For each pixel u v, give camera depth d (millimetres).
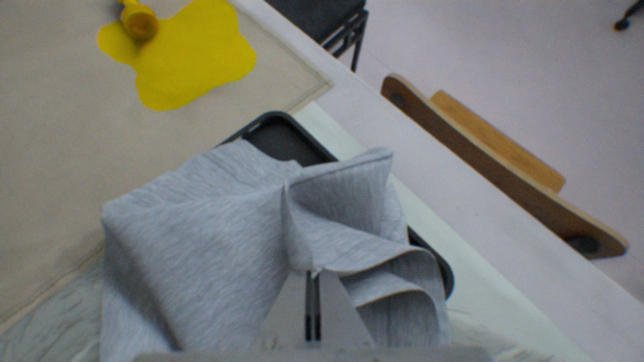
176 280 169
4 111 236
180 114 245
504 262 218
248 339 170
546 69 1622
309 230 183
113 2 286
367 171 185
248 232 185
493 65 1608
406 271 183
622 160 1434
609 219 1314
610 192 1365
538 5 1812
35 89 246
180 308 168
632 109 1555
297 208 188
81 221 209
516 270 216
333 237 182
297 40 285
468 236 223
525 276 215
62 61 257
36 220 207
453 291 208
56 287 192
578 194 1351
